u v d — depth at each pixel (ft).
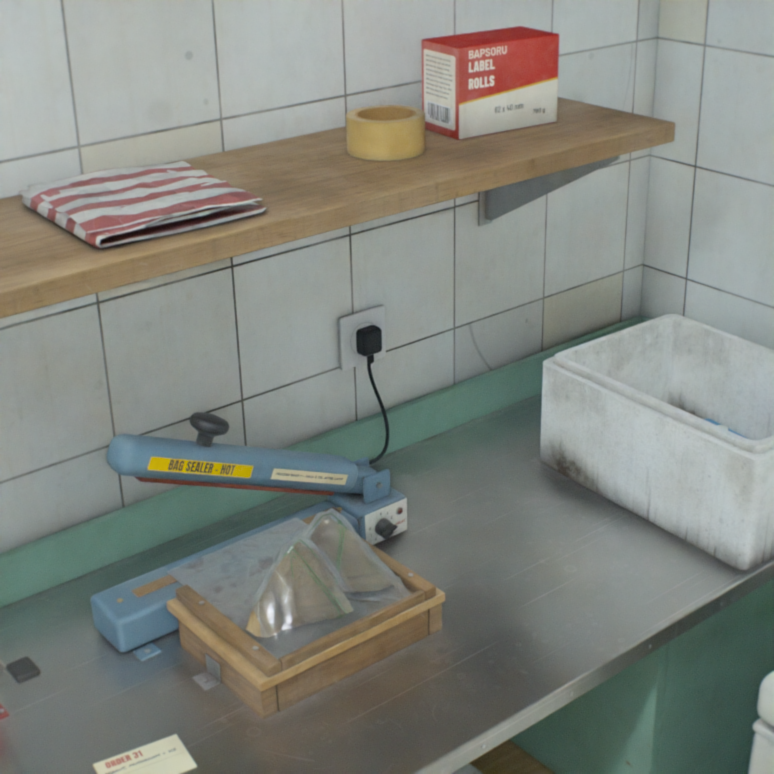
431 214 6.268
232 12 5.206
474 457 6.443
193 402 5.715
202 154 5.332
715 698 5.793
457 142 5.422
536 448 6.517
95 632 5.149
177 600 5.025
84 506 5.521
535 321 7.015
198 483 5.066
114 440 4.810
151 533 5.693
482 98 5.446
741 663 5.844
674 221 7.175
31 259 4.152
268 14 5.317
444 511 5.966
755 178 6.661
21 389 5.146
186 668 4.924
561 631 5.094
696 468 5.479
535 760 6.269
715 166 6.843
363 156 5.192
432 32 5.904
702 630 5.513
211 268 5.545
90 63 4.884
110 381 5.402
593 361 6.271
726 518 5.414
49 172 4.922
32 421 5.225
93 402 5.382
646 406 5.670
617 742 5.741
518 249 6.744
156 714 4.678
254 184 4.898
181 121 5.219
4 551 5.336
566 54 6.507
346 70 5.664
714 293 7.095
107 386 5.401
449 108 5.445
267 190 4.819
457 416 6.733
